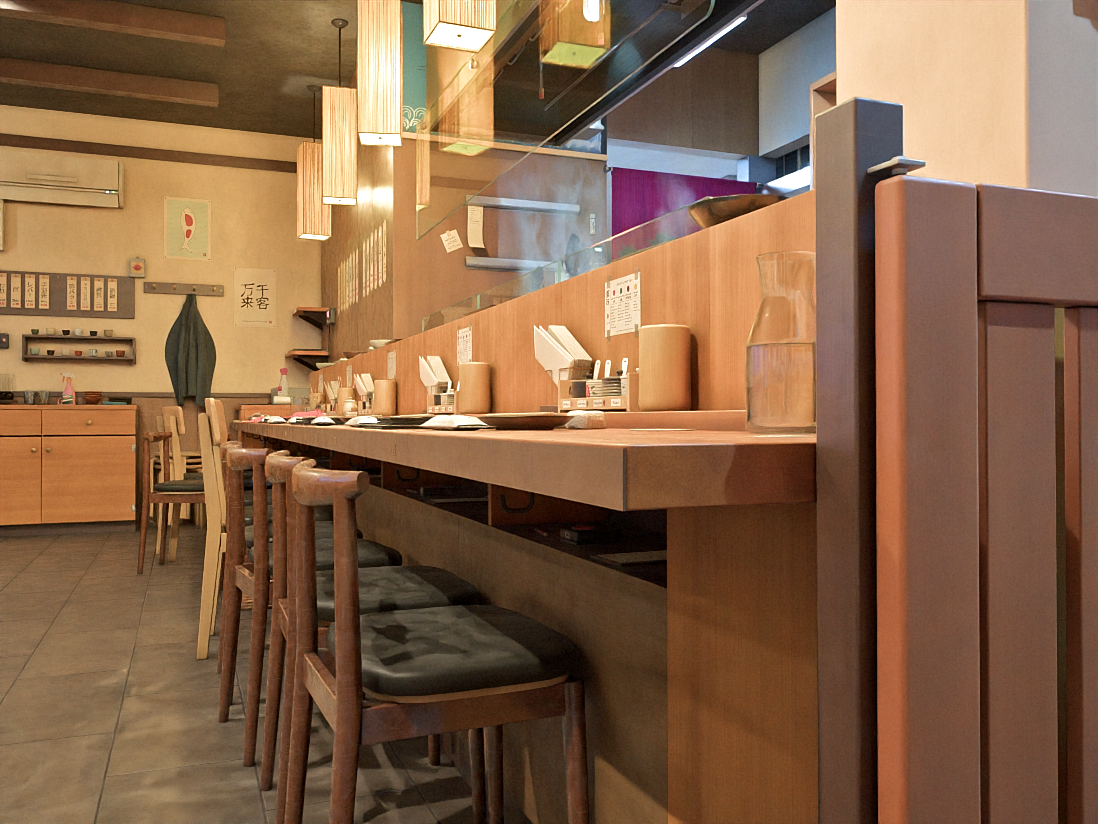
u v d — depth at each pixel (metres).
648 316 1.670
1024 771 0.650
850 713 0.634
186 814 1.756
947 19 0.890
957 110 0.871
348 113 4.883
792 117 5.109
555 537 1.559
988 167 0.815
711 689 1.000
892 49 1.016
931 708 0.610
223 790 1.870
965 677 0.621
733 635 0.960
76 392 6.387
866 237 0.634
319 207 5.859
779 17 4.905
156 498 4.492
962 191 0.624
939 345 0.616
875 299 0.628
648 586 1.136
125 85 5.663
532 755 1.514
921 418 0.609
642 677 1.151
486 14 2.729
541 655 1.244
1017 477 0.650
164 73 5.686
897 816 0.606
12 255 6.262
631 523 1.725
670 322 1.594
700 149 5.265
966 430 0.624
